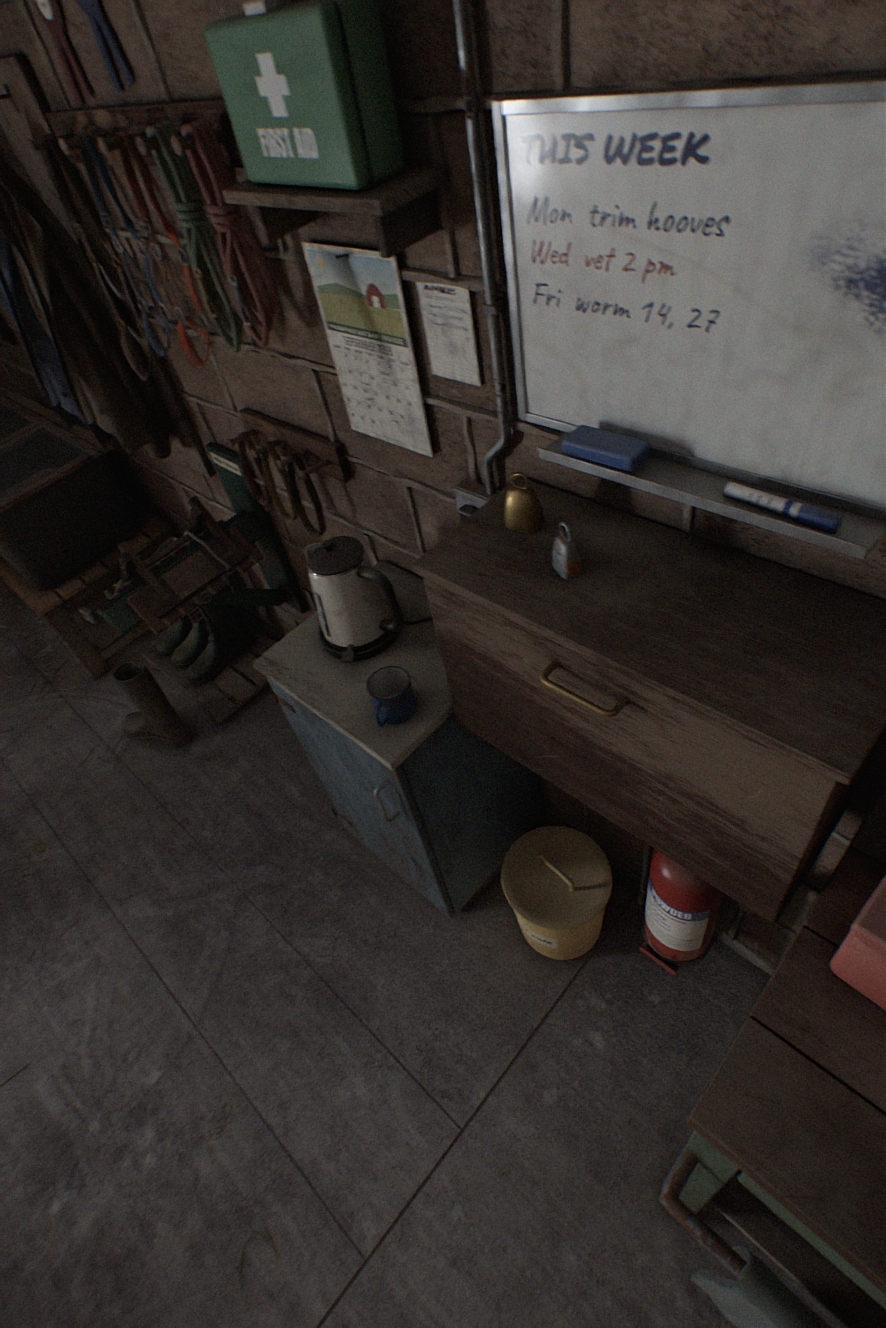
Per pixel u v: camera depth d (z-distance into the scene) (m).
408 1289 1.382
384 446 1.395
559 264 0.856
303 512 1.708
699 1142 0.893
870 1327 1.071
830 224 0.639
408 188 0.864
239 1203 1.530
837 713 0.750
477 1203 1.454
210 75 1.091
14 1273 1.518
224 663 2.613
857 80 0.566
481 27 0.759
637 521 1.028
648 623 0.888
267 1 0.805
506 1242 1.404
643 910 1.797
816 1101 0.765
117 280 1.721
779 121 0.618
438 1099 1.594
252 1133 1.616
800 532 0.777
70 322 1.741
